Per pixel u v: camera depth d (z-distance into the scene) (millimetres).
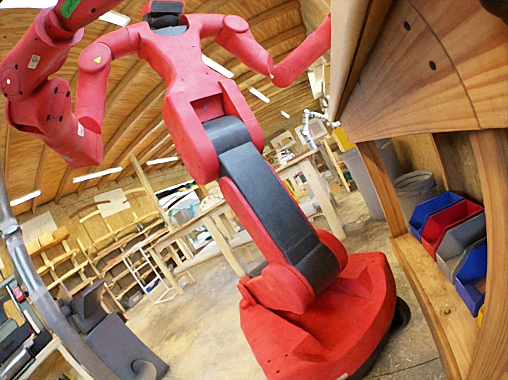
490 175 113
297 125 7570
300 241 499
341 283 660
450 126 125
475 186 657
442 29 59
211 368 1022
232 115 494
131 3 627
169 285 3549
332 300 675
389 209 921
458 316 405
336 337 517
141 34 314
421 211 859
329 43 471
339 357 428
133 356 999
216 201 4115
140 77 1658
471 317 369
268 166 508
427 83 121
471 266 442
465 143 604
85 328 833
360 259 671
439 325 429
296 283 454
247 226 521
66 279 2590
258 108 4635
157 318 2227
